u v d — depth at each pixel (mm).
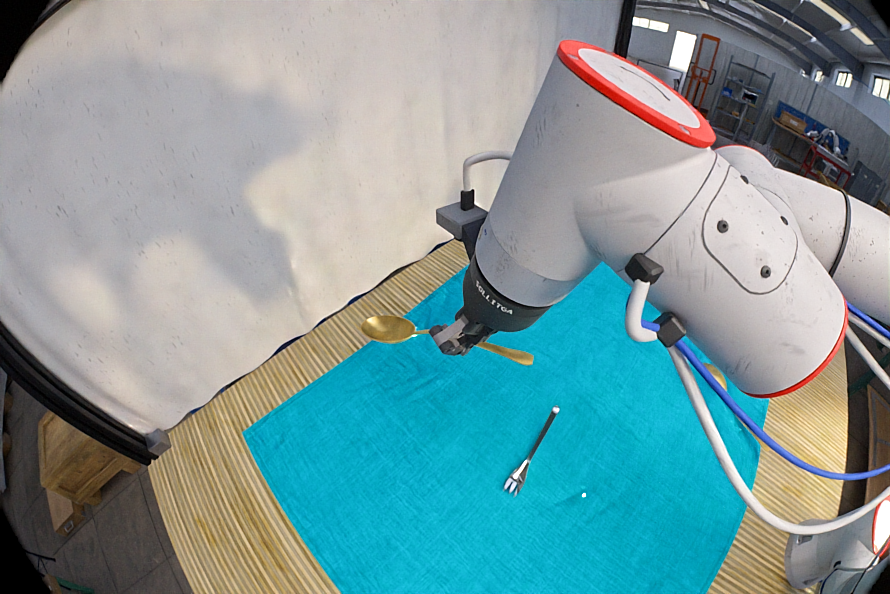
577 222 133
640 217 111
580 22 741
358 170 557
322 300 654
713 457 447
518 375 588
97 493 860
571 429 511
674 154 95
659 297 128
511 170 151
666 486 426
